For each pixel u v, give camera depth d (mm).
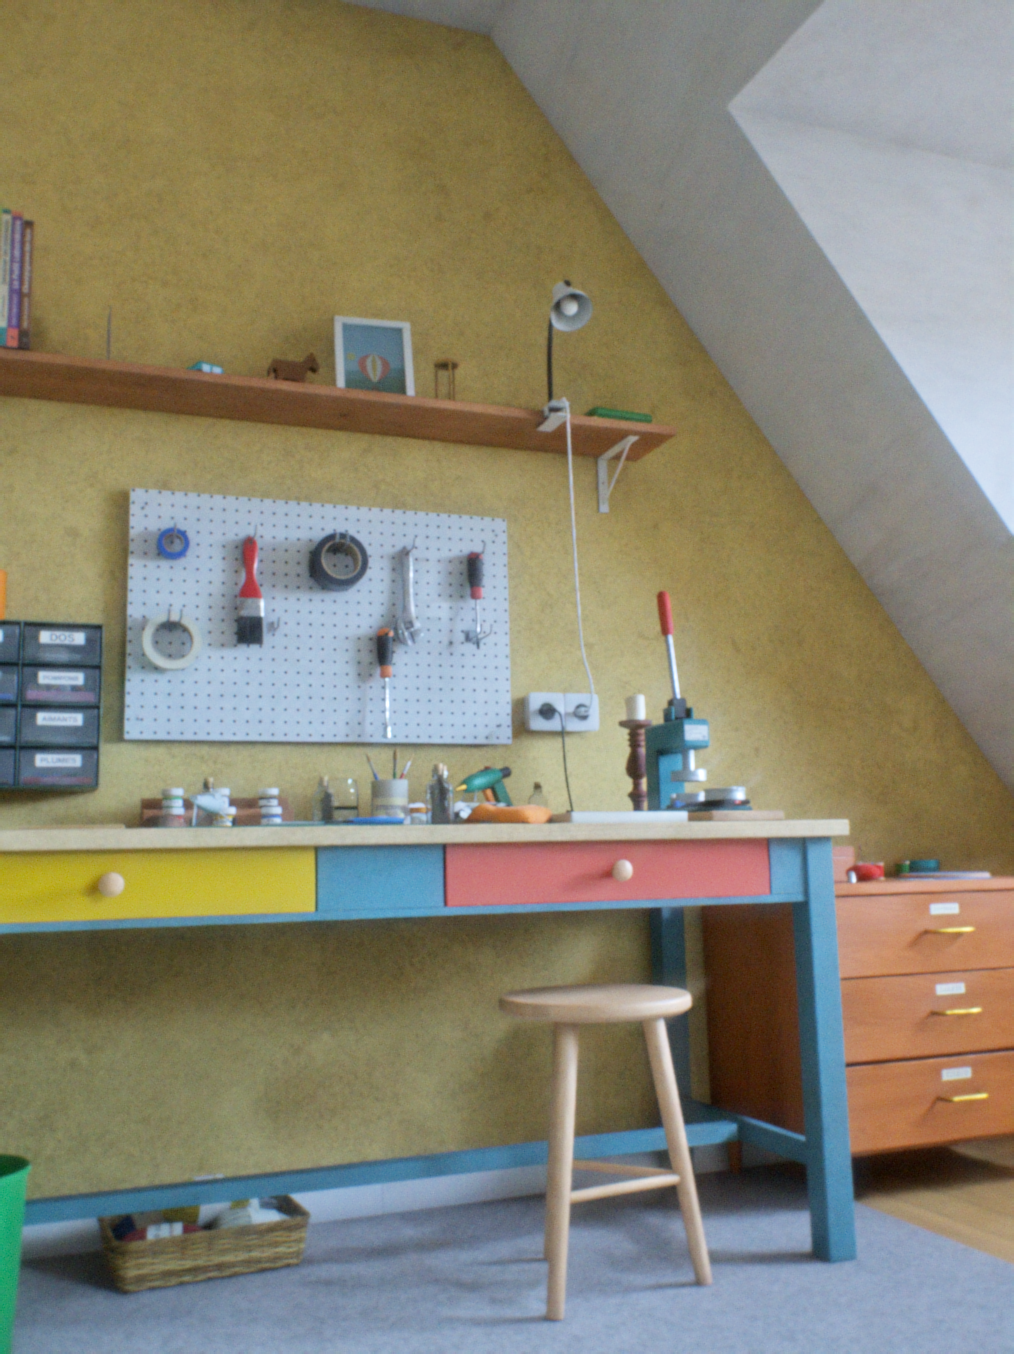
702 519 2980
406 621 2618
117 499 2486
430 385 2772
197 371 2380
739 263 2798
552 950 2679
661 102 2686
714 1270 2079
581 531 2856
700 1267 2005
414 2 2846
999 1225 2290
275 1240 2129
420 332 2783
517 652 2753
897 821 3055
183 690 2454
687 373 3026
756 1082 2589
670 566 2928
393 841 1910
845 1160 2138
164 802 2335
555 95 2920
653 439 2777
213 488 2560
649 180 2855
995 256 2771
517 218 2918
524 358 2869
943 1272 2043
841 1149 2138
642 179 2870
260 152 2708
